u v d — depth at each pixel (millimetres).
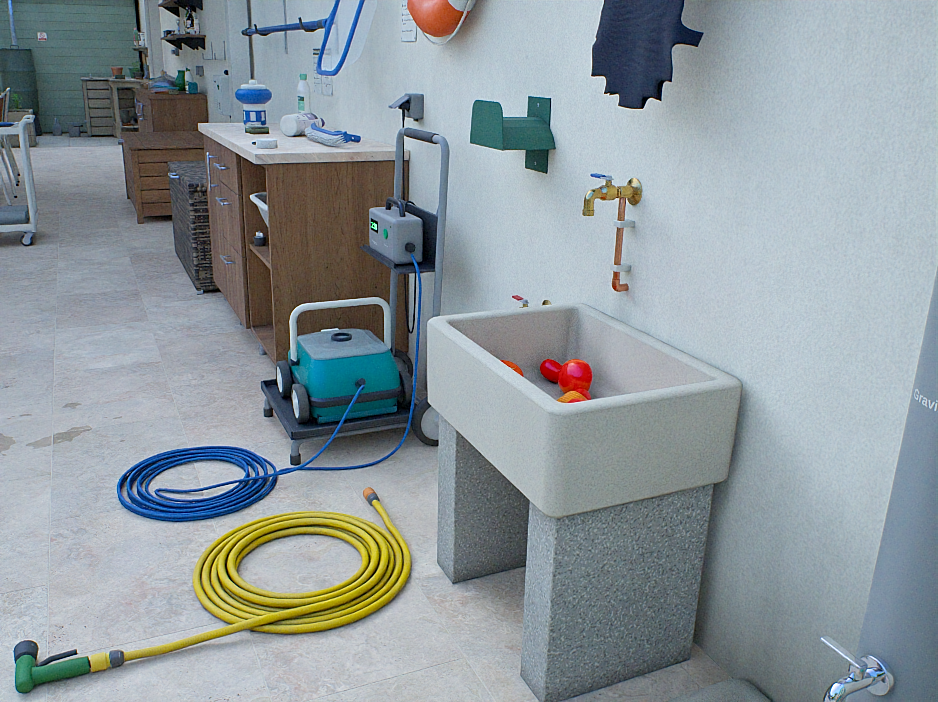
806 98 1405
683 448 1567
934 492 997
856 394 1381
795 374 1499
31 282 4605
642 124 1821
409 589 2022
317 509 2370
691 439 1568
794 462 1525
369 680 1721
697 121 1659
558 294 2233
